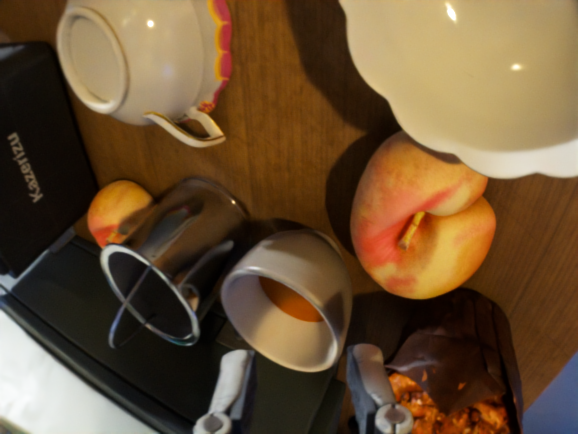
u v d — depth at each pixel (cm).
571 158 9.3
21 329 34.0
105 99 17.5
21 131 22.5
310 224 22.4
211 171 23.7
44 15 22.3
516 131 10.8
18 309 32.1
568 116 9.9
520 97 11.2
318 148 19.1
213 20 16.5
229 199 23.7
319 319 22.4
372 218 14.6
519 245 16.7
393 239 15.9
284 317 23.5
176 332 23.6
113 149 27.3
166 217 21.4
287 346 22.6
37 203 25.2
